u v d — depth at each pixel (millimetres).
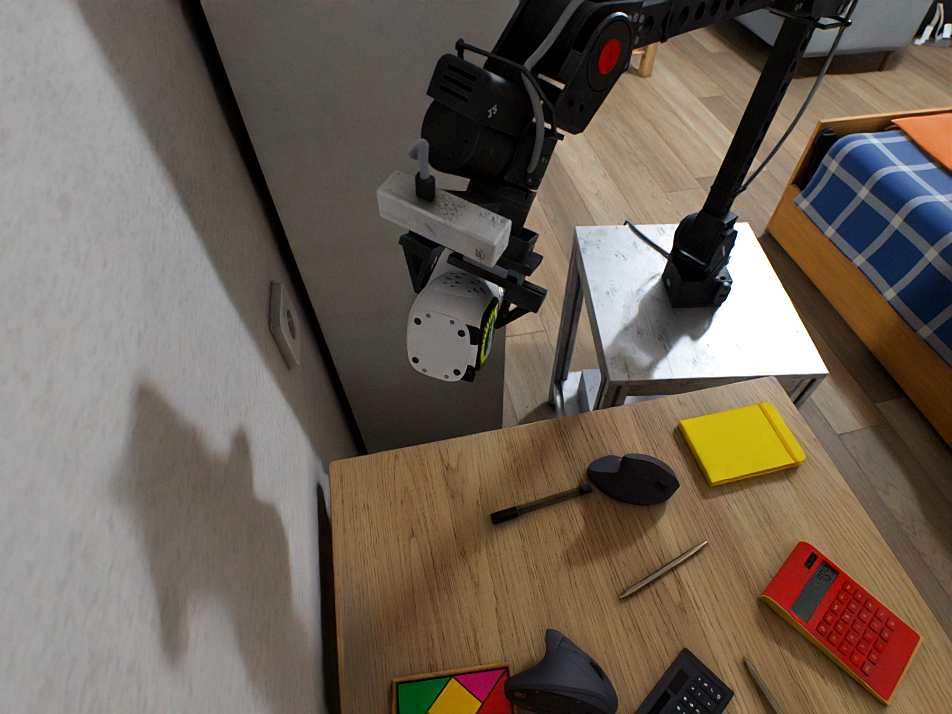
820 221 1849
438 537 675
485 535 676
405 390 1059
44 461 224
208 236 476
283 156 634
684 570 647
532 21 380
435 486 718
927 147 1709
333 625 682
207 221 480
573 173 2473
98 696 229
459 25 563
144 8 410
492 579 642
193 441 374
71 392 250
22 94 247
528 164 414
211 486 391
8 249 223
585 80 375
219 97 581
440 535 677
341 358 943
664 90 2991
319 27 535
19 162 238
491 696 556
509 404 1679
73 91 292
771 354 934
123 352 302
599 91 393
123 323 308
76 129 290
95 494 254
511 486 718
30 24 261
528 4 387
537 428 773
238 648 384
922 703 554
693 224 870
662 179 2440
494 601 627
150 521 299
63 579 222
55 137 269
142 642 269
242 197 610
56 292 251
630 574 645
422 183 333
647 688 569
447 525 685
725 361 925
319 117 607
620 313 997
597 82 385
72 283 265
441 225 342
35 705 193
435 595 631
